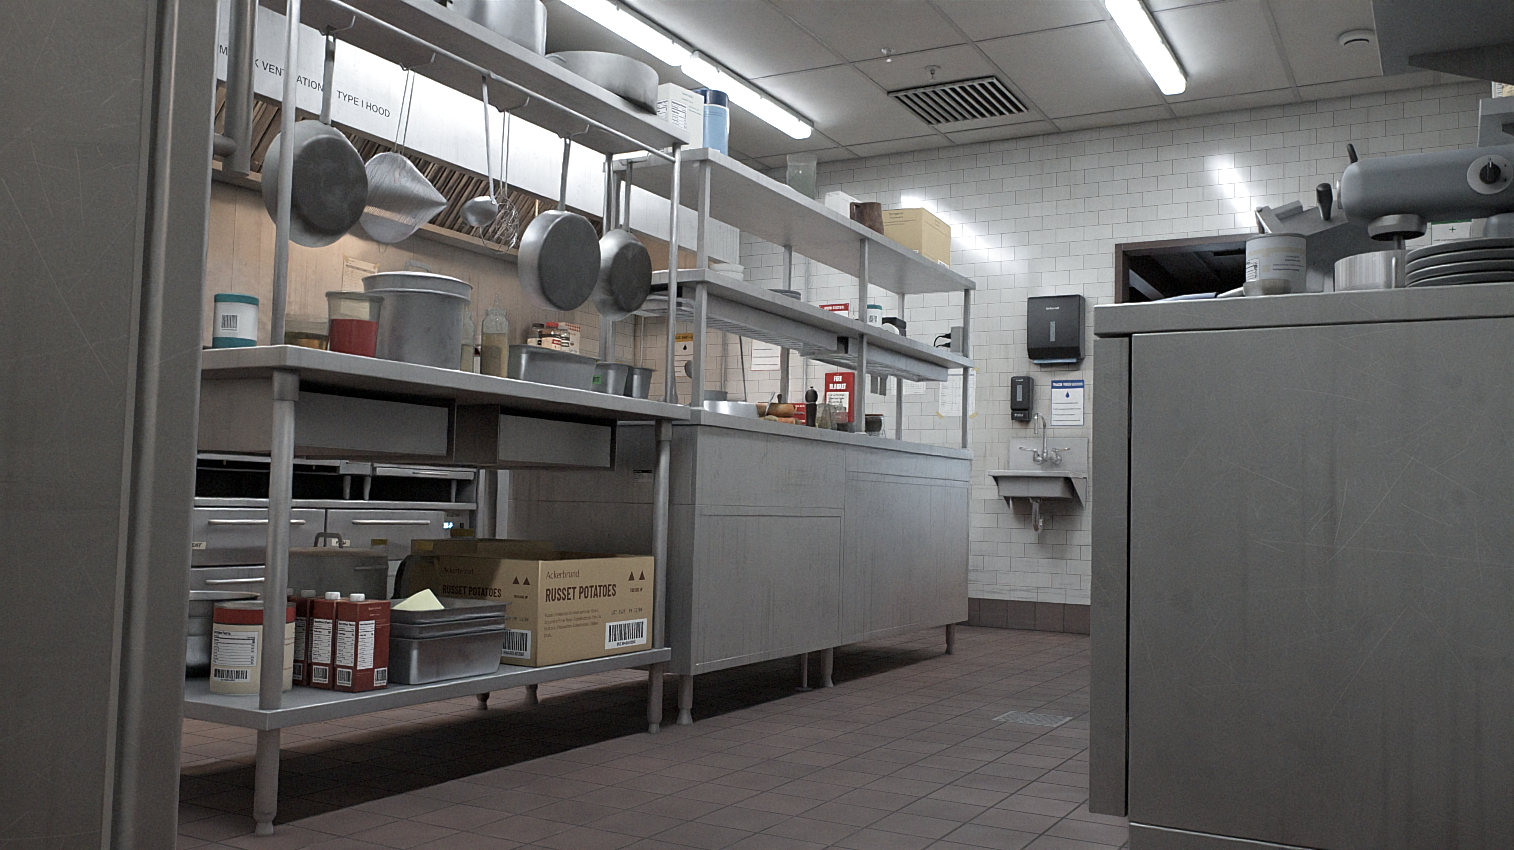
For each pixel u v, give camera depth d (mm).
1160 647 1539
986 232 7035
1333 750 1437
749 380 7732
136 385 927
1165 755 1527
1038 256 6877
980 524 6941
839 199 5073
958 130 6869
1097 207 6734
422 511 5232
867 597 4632
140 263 931
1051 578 6726
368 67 4643
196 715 2398
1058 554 6716
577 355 3195
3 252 831
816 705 4013
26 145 845
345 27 2540
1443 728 1384
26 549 843
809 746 3323
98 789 887
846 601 4470
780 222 4424
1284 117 6296
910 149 7255
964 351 5637
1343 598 1442
